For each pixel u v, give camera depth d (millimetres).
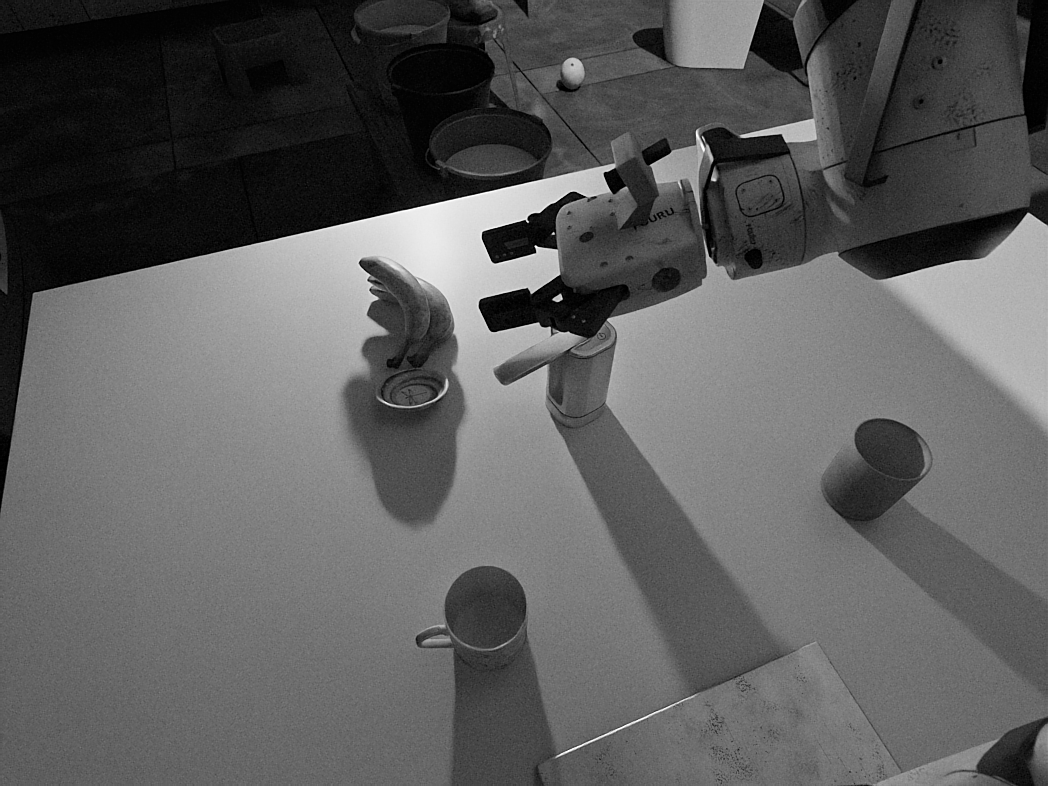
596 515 731
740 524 724
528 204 1102
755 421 814
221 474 766
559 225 482
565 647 640
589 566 693
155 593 675
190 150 2651
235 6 3560
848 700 599
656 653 637
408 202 1737
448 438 798
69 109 2857
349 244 1034
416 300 832
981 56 299
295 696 612
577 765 566
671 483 758
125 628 653
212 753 583
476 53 1735
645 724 587
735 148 424
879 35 309
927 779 333
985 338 904
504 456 781
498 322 463
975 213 312
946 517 730
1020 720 600
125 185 2495
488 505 739
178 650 639
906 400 835
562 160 2605
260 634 649
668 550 705
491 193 1122
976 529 721
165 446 791
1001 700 610
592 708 606
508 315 458
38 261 1459
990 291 964
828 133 348
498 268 998
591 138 2709
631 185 414
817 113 356
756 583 681
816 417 818
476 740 589
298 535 716
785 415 820
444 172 1384
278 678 622
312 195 2455
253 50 2822
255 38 2816
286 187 2488
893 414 821
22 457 781
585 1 3604
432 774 572
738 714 592
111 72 3075
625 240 442
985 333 910
